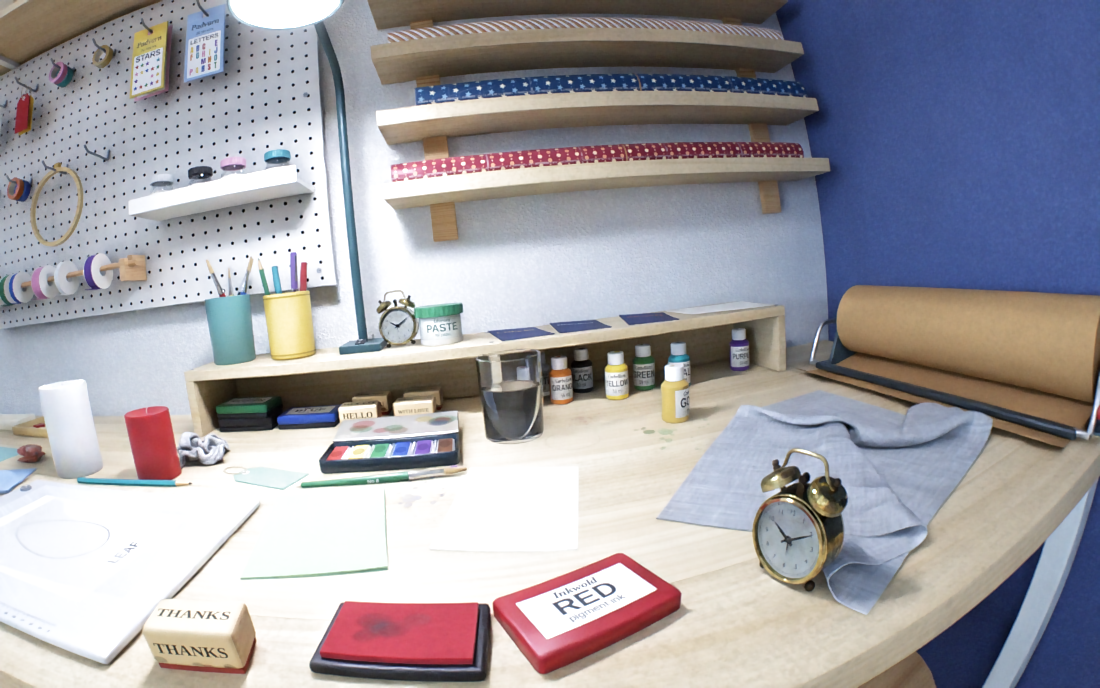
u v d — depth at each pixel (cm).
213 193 67.7
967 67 34.2
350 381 78.8
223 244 77.6
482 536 33.7
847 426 36.6
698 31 66.2
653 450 44.9
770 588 20.4
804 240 77.6
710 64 74.7
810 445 35.4
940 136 43.1
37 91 77.7
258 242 77.3
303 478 48.7
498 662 20.1
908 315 43.5
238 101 76.4
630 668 17.9
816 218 77.3
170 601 21.5
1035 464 16.8
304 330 70.0
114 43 76.7
